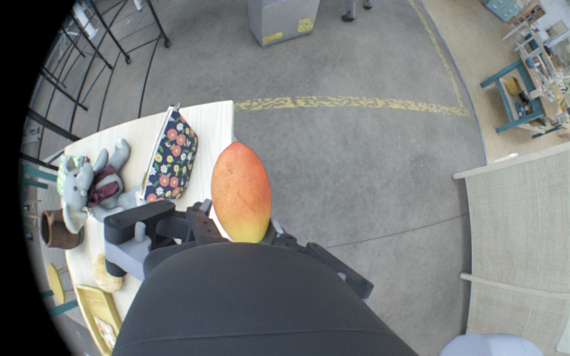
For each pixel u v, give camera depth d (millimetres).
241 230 139
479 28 2432
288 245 109
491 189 1177
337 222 1307
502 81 1704
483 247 1244
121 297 312
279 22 1180
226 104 471
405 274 1360
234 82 1283
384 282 1317
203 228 82
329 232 1286
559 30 2279
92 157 340
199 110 452
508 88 1667
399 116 1536
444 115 1669
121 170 374
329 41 1511
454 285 1451
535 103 1262
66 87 730
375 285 1300
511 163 986
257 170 143
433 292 1394
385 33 1685
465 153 1667
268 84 1336
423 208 1466
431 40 1858
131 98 1060
